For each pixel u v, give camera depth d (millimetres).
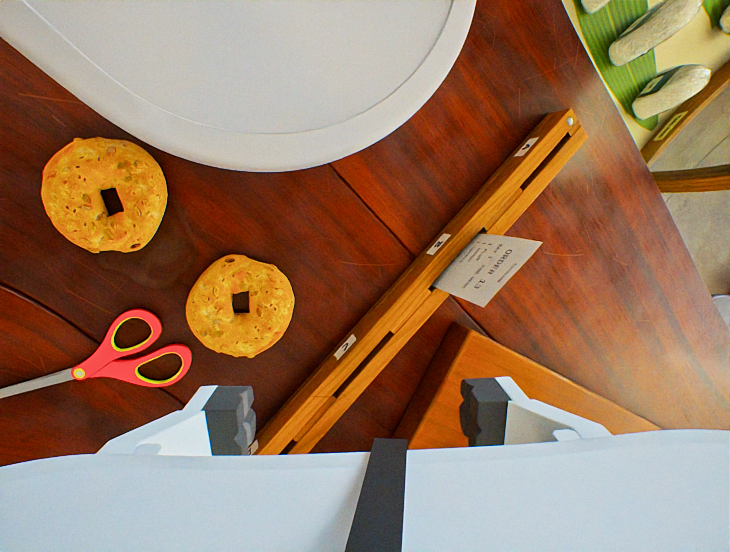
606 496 59
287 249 376
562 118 402
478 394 111
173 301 353
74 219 288
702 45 611
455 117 402
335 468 67
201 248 351
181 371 361
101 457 69
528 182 409
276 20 158
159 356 353
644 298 552
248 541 52
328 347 411
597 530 53
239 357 383
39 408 334
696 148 1979
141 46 145
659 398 618
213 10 150
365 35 171
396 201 401
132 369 346
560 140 421
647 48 525
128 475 63
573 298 505
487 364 432
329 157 178
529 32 408
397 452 70
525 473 65
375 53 174
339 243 391
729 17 592
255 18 155
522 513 57
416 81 181
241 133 162
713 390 664
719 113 1966
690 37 600
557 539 51
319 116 172
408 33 176
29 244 306
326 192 376
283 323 360
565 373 529
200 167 337
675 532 53
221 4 150
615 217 501
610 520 54
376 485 58
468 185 423
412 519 56
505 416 109
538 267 476
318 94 170
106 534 53
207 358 373
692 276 581
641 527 53
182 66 150
